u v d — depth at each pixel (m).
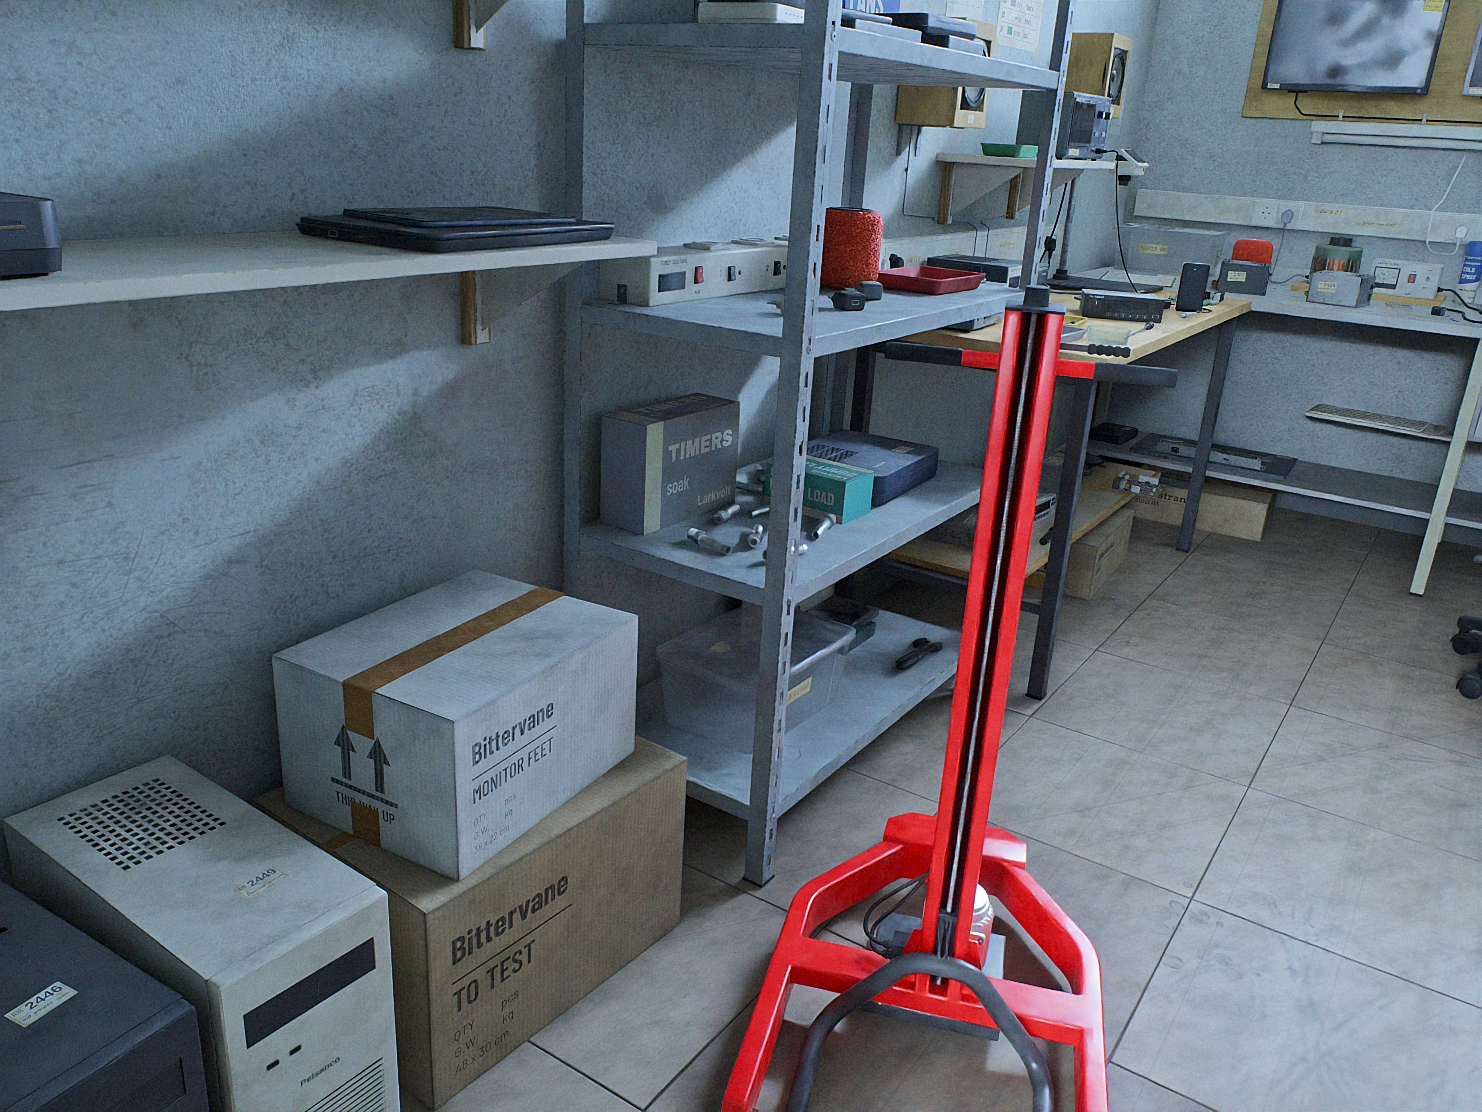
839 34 1.487
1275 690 2.725
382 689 1.378
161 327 1.322
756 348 1.644
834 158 2.451
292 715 1.461
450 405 1.716
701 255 1.883
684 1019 1.616
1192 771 2.344
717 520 2.012
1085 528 3.032
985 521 1.333
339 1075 1.205
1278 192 3.920
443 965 1.386
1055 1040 1.536
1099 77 3.298
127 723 1.405
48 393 1.236
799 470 1.675
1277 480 3.741
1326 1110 1.525
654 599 2.284
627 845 1.633
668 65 1.939
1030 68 2.027
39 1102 0.922
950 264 2.792
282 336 1.454
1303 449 4.082
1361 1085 1.570
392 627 1.545
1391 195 3.741
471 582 1.709
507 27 1.635
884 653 2.463
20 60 1.139
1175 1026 1.656
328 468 1.561
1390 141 3.654
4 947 1.088
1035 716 2.534
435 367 1.674
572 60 1.692
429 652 1.478
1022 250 3.381
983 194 2.868
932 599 3.144
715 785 1.931
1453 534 3.879
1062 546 2.481
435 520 1.746
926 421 3.180
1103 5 3.540
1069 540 2.489
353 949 1.178
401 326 1.606
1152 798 2.238
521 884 1.465
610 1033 1.583
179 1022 1.019
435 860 1.402
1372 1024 1.682
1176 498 3.867
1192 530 3.613
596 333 1.950
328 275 1.151
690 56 1.800
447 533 1.773
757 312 1.819
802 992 1.679
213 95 1.308
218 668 1.492
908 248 2.767
